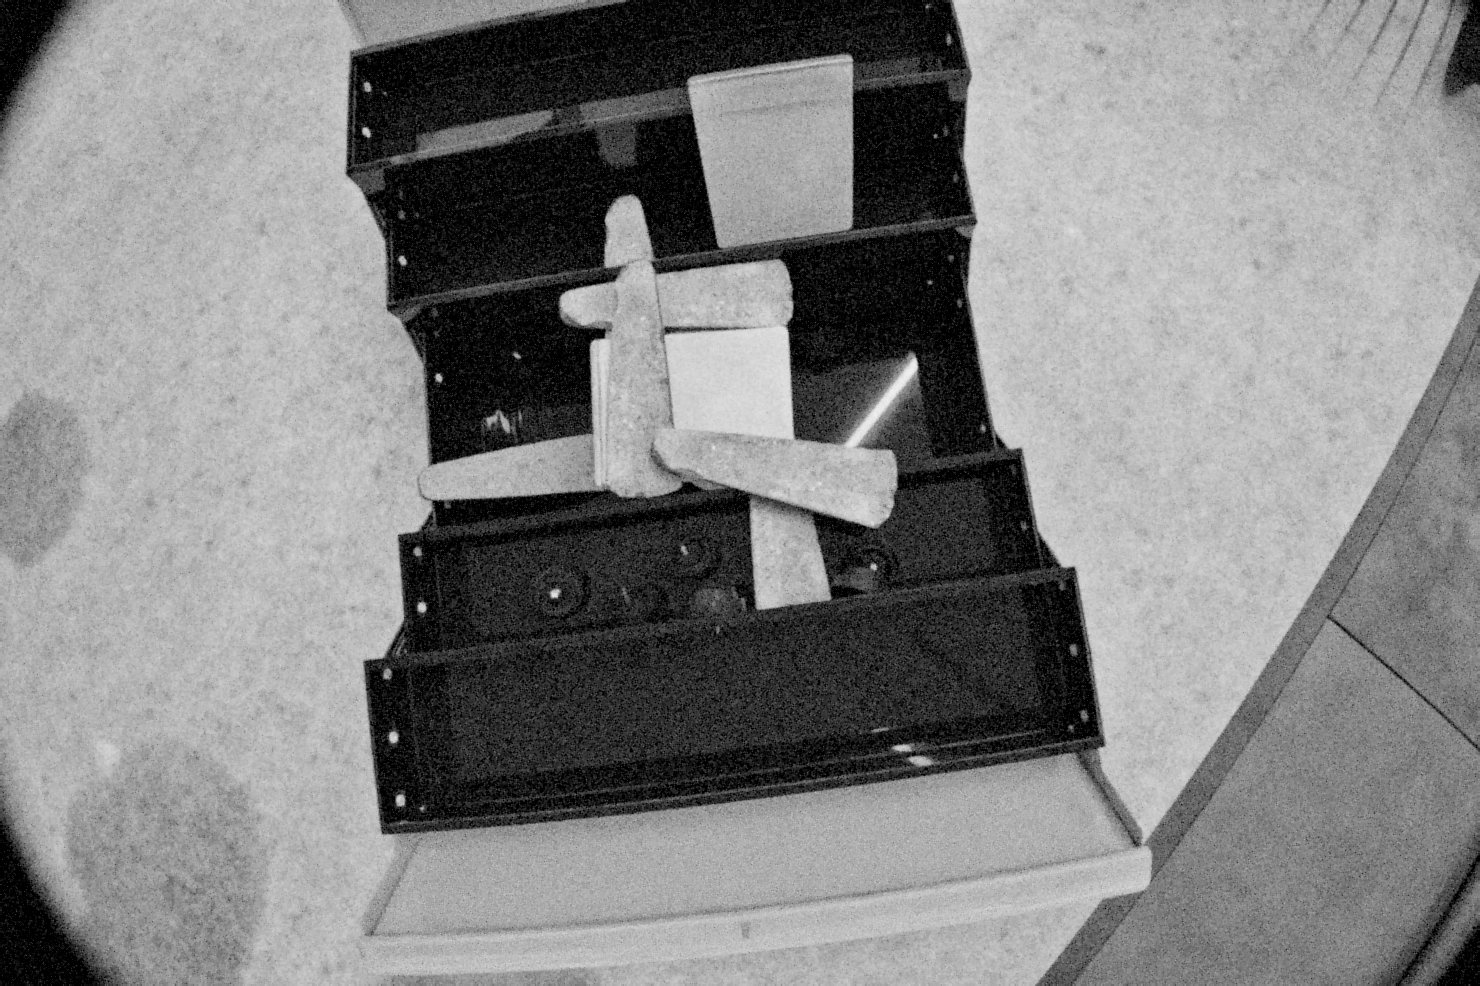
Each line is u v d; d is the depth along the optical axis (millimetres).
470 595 511
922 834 394
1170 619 589
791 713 443
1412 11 679
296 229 676
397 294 509
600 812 391
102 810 592
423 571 496
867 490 453
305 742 598
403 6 479
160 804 592
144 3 741
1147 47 675
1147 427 615
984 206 653
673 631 404
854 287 628
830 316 637
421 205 543
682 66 509
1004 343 632
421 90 514
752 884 377
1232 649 583
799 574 470
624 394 476
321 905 575
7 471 650
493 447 631
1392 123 656
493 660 454
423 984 562
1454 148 650
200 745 600
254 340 659
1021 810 399
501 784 442
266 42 717
